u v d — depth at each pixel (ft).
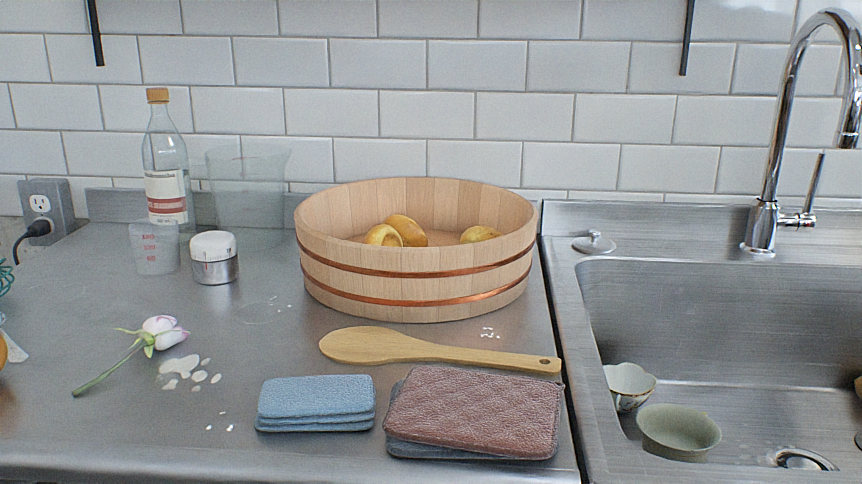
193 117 3.699
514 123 3.566
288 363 2.461
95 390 2.289
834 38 3.307
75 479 1.994
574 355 2.501
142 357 2.493
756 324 3.469
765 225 3.411
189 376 2.375
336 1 3.433
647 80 3.440
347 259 2.712
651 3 3.319
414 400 2.115
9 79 3.703
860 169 3.504
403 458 1.970
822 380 3.525
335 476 1.931
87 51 3.617
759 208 3.402
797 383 3.541
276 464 1.955
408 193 3.619
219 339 2.624
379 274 2.677
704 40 3.361
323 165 3.724
